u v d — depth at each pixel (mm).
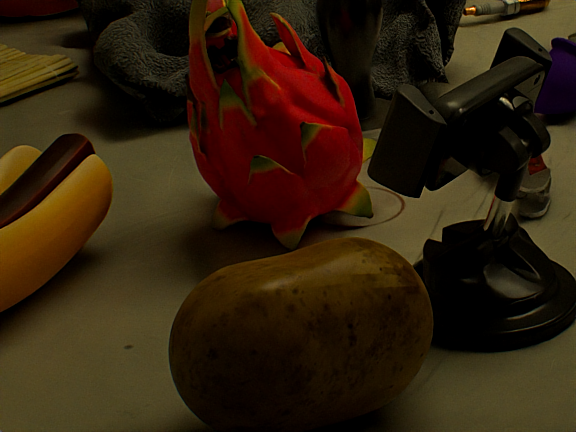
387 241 679
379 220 701
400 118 547
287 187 651
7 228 598
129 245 680
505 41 612
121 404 549
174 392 556
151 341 594
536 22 1005
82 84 899
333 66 790
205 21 617
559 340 588
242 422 491
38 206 620
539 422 532
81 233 637
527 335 582
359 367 501
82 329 604
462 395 550
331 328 490
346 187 682
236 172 653
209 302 490
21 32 1006
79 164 666
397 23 879
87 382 564
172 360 498
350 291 497
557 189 732
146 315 615
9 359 582
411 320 511
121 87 828
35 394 556
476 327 582
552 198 722
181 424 535
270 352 478
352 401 510
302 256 512
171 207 720
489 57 934
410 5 898
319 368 488
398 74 853
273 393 482
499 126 565
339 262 502
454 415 537
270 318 480
